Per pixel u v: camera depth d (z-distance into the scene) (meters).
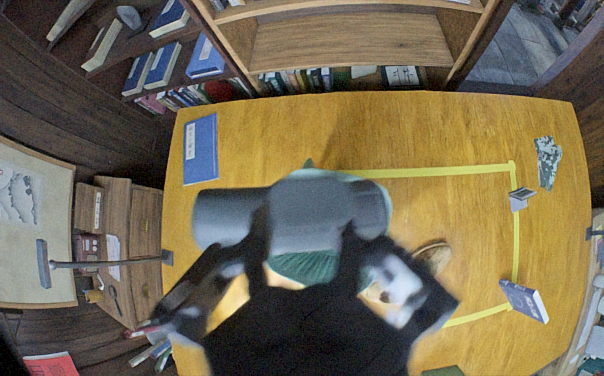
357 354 0.056
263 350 0.056
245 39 0.841
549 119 0.621
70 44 0.573
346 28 0.889
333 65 0.852
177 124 0.844
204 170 0.751
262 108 0.799
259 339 0.056
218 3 0.569
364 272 0.403
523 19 1.728
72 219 0.724
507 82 1.547
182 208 0.734
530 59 1.573
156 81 0.926
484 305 0.492
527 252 0.510
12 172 0.322
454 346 0.464
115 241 0.772
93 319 0.618
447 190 0.630
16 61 0.290
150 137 1.488
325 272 0.429
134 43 0.667
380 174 0.676
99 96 0.973
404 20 0.868
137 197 0.924
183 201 0.742
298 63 0.865
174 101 1.186
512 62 1.593
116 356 0.625
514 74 1.557
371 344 0.059
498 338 0.430
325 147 0.725
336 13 0.925
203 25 0.607
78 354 0.338
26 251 0.318
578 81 0.820
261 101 0.809
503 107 0.671
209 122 0.806
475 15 0.542
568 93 0.957
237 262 0.107
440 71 0.930
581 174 0.522
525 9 1.772
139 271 0.832
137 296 0.761
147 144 1.454
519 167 0.602
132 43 0.672
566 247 0.462
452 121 0.688
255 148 0.758
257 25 0.958
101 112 1.003
